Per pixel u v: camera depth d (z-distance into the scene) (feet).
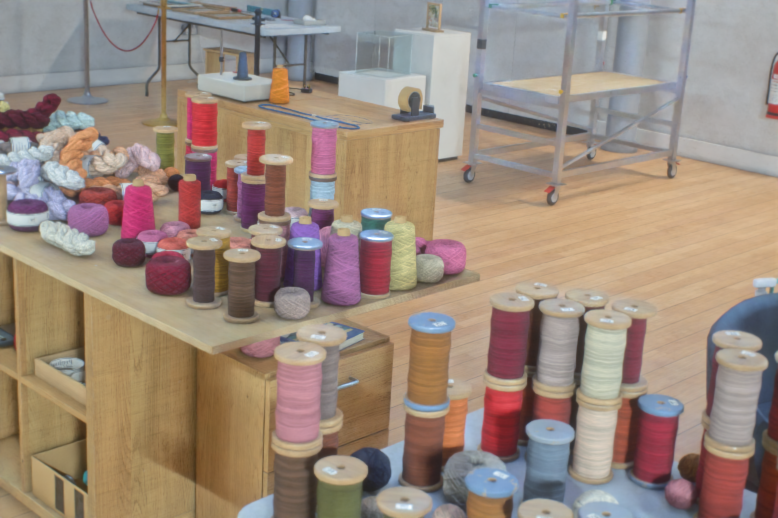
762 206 24.226
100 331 9.631
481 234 21.017
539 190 24.479
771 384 10.684
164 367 10.191
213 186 11.794
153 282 8.999
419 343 6.490
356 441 10.642
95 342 9.622
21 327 10.498
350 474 5.814
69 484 10.387
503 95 23.780
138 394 10.063
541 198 23.826
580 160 27.586
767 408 10.448
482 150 24.796
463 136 29.577
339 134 16.426
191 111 11.965
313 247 8.807
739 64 27.248
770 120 26.943
